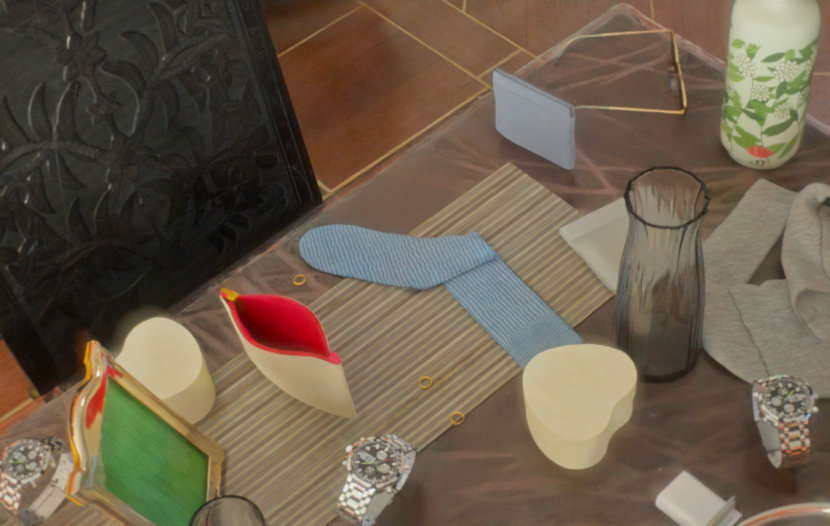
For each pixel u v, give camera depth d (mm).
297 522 984
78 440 847
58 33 1135
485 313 1100
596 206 1178
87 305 1321
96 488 846
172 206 1339
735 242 1119
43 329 1294
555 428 960
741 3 1072
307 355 978
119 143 1247
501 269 1132
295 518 987
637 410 1020
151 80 1238
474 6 2639
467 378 1060
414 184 1226
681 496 940
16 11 1092
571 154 1188
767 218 1136
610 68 1310
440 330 1098
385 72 2525
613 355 1000
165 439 963
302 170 1458
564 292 1110
